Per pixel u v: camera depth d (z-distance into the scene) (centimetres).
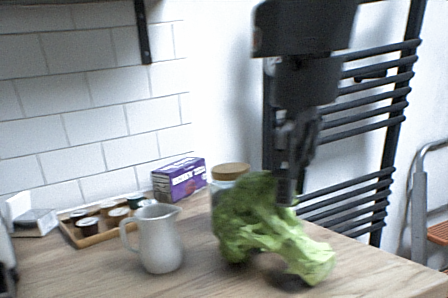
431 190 149.8
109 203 75.5
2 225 57.2
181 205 78.6
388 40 111.4
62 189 82.7
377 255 49.9
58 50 73.0
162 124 87.9
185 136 91.8
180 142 91.7
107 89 79.4
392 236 150.2
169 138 90.0
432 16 115.5
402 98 110.1
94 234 67.1
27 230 71.9
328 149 117.0
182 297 46.4
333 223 115.1
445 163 147.0
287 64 38.5
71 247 65.6
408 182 141.5
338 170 122.6
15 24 68.7
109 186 87.4
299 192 49.0
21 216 73.3
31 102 74.0
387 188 122.9
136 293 48.7
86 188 85.1
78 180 83.6
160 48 81.5
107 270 55.8
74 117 78.5
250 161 105.0
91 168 83.9
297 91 38.7
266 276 48.4
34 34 70.4
